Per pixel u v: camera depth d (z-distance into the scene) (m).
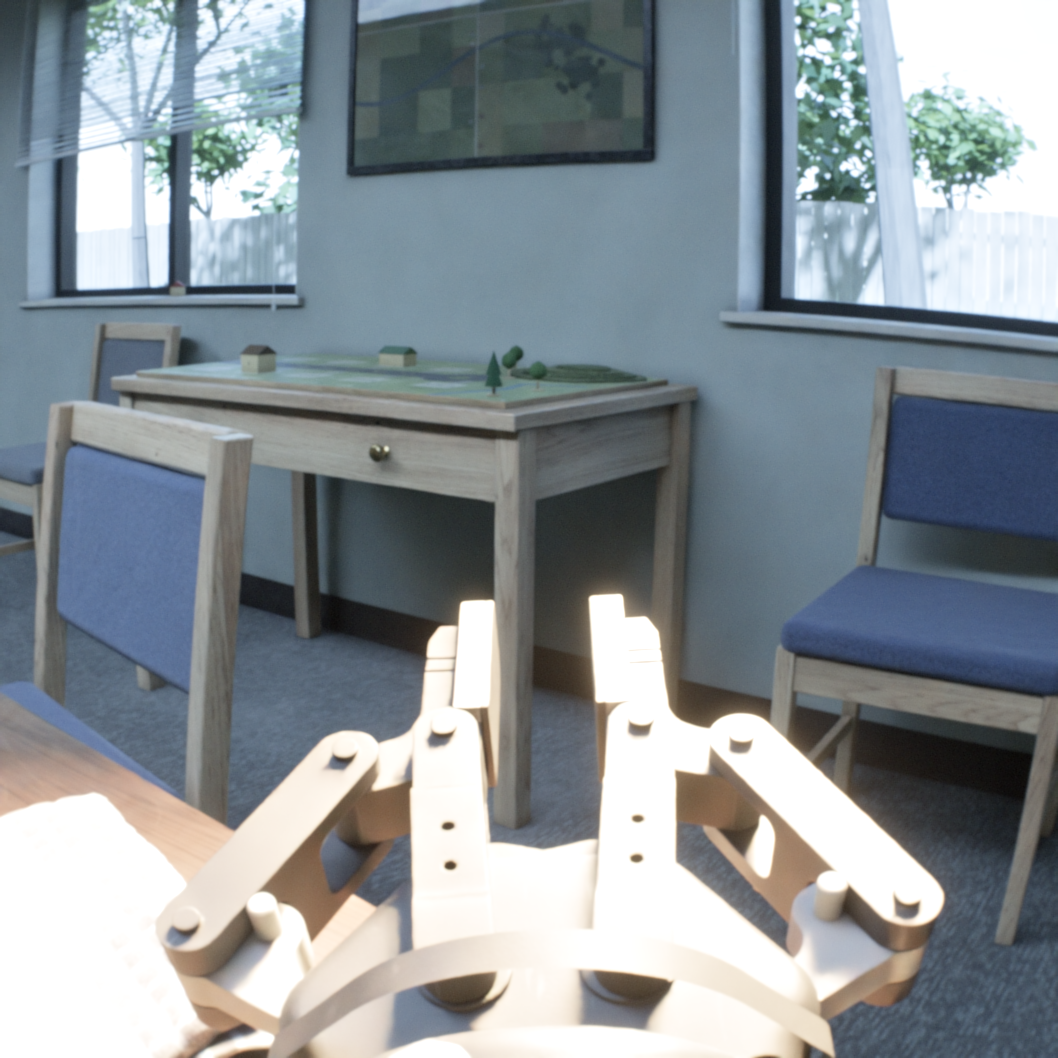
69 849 0.378
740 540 2.463
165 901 0.342
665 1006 0.163
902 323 2.216
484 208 2.696
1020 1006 1.481
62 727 1.284
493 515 2.839
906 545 2.243
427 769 0.209
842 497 2.309
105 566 1.315
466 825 0.190
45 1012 0.296
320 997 0.167
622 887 0.176
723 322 2.395
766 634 2.463
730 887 1.893
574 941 0.144
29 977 0.310
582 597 2.728
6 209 3.979
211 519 1.118
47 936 0.330
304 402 2.199
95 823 0.390
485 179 2.680
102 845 0.378
